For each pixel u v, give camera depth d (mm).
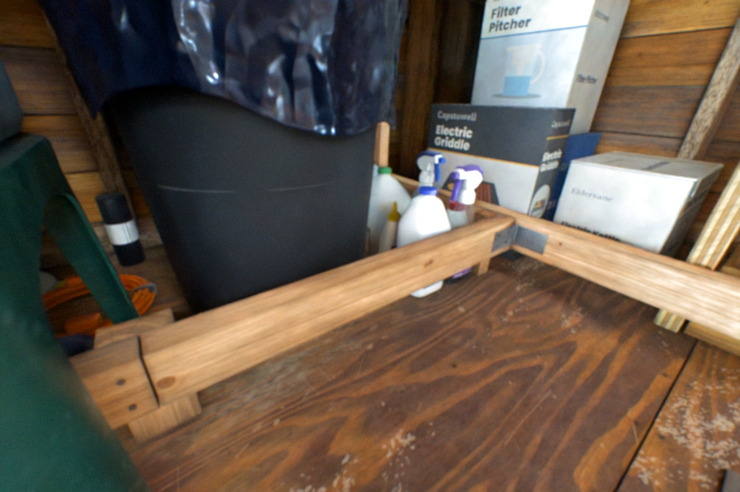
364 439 422
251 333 399
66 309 662
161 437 420
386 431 432
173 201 467
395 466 392
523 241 728
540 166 771
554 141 772
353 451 407
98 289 465
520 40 878
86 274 448
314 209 500
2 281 149
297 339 450
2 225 164
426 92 1353
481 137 867
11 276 156
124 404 335
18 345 149
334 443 416
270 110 379
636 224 748
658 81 1087
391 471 386
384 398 480
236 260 503
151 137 423
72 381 178
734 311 478
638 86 1133
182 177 441
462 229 659
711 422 453
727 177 1012
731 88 902
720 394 496
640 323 651
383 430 434
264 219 476
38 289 180
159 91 384
